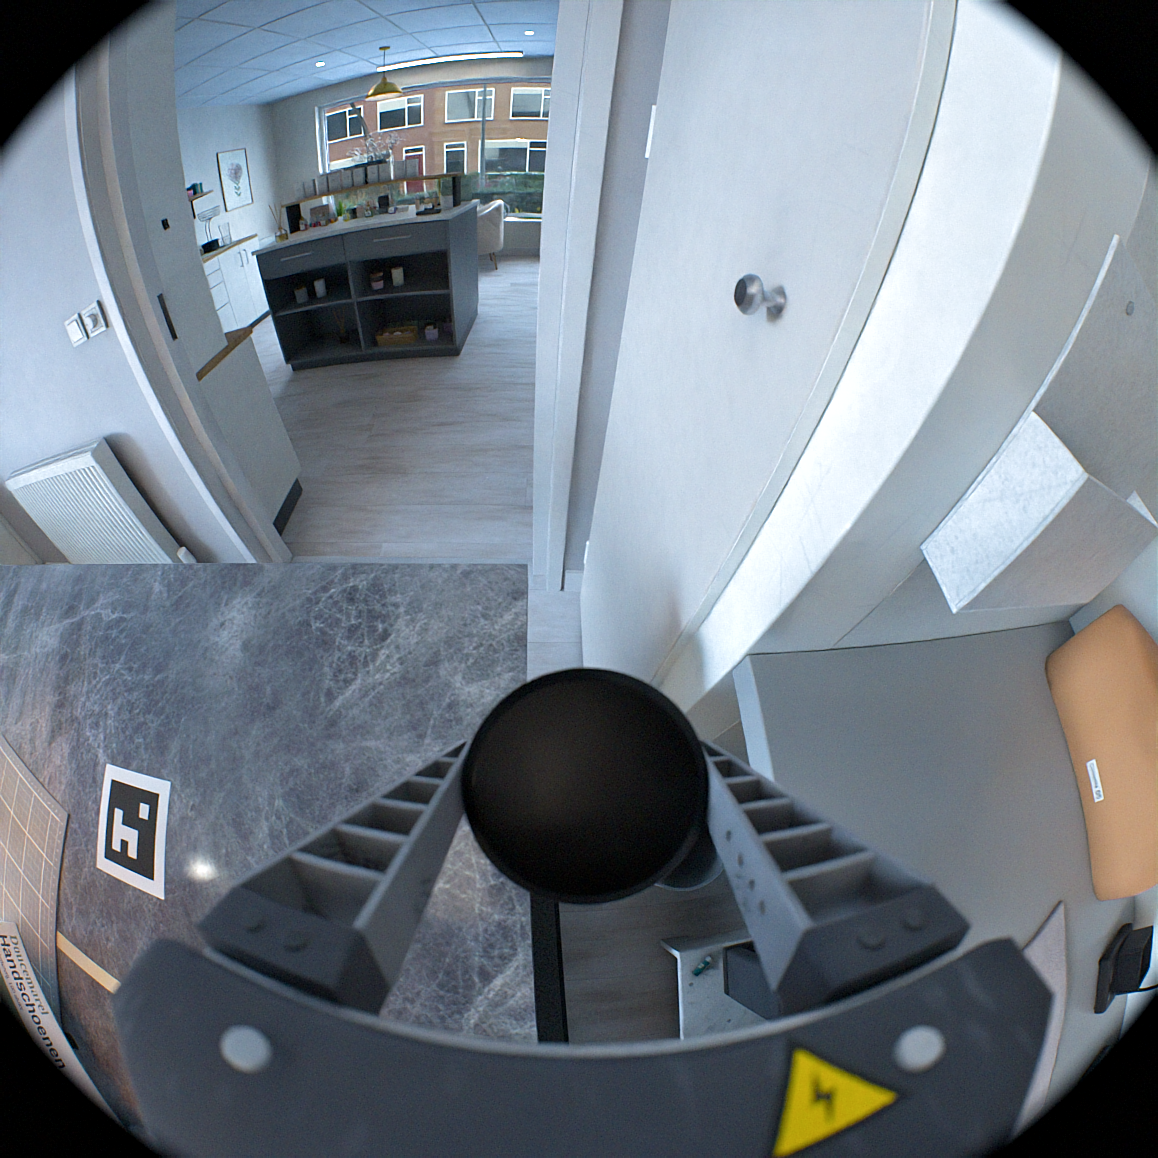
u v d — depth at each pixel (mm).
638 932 800
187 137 1182
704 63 188
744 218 211
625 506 652
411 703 276
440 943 183
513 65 2167
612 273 613
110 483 714
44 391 473
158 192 394
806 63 89
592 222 526
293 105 1970
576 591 1389
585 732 103
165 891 151
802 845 67
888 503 163
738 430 264
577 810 96
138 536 902
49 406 516
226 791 213
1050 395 95
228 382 976
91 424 630
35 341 350
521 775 99
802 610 240
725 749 585
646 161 445
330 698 269
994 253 66
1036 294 67
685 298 347
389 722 265
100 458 656
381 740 257
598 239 561
